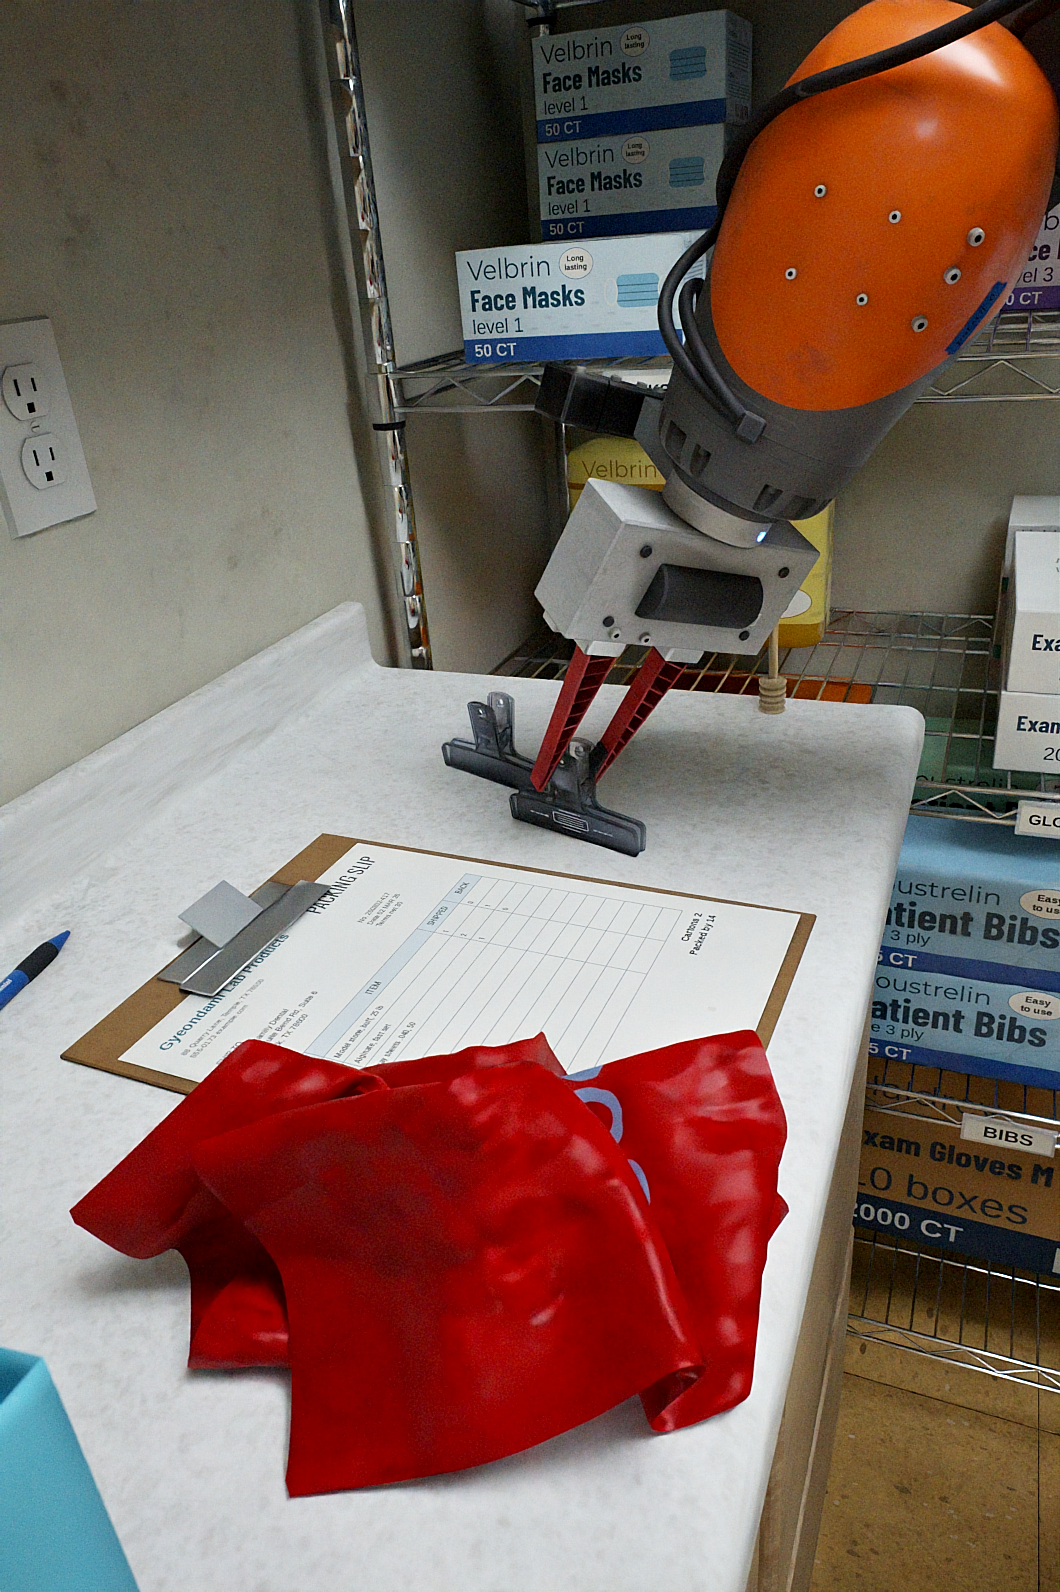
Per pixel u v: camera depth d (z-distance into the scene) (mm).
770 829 688
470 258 898
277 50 823
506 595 1318
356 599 1008
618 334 889
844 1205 869
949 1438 1247
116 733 745
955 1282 1425
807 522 1134
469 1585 317
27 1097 517
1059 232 955
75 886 686
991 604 1260
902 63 406
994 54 409
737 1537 327
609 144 1054
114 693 739
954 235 429
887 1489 1203
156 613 768
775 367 479
